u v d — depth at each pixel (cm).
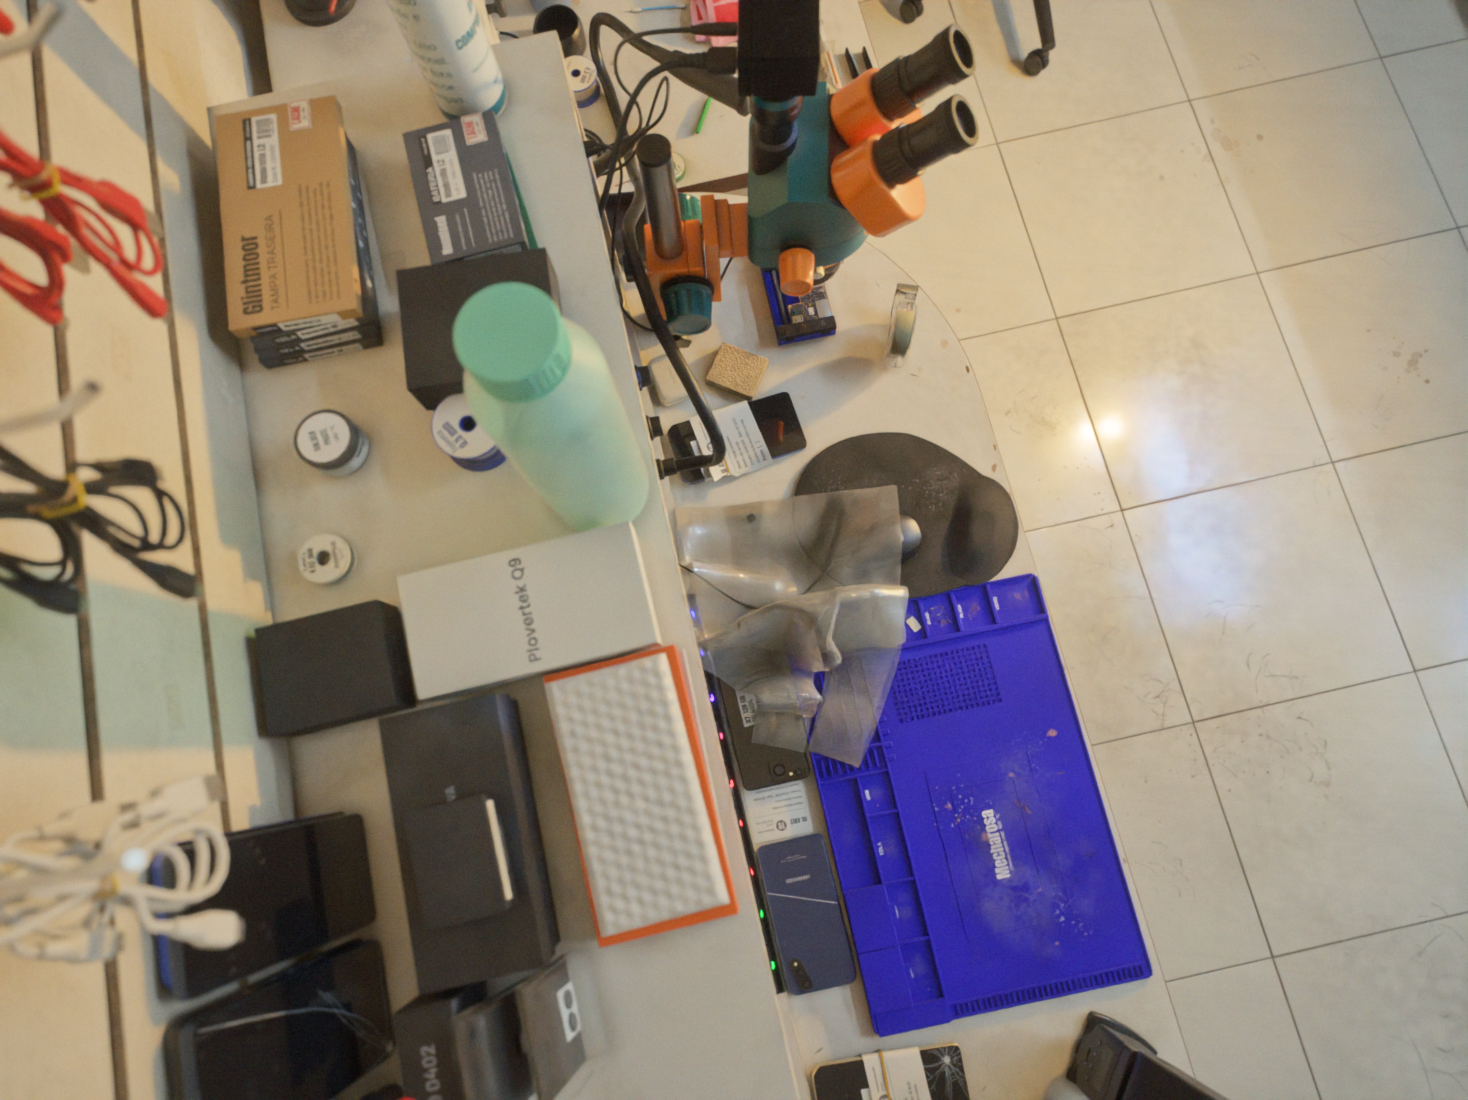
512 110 69.3
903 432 101.0
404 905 57.5
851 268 105.4
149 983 41.9
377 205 68.0
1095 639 170.4
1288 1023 155.6
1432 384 178.1
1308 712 166.2
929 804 92.3
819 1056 88.1
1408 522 172.7
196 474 56.1
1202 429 178.1
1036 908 89.8
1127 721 167.1
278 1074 45.6
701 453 100.1
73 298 48.1
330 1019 50.5
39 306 37.5
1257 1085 153.8
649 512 62.2
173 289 58.6
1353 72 193.1
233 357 64.7
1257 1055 154.7
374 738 59.8
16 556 34.7
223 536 57.6
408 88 70.1
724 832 57.6
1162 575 172.5
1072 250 187.1
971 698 94.3
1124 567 173.0
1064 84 195.3
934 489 98.7
